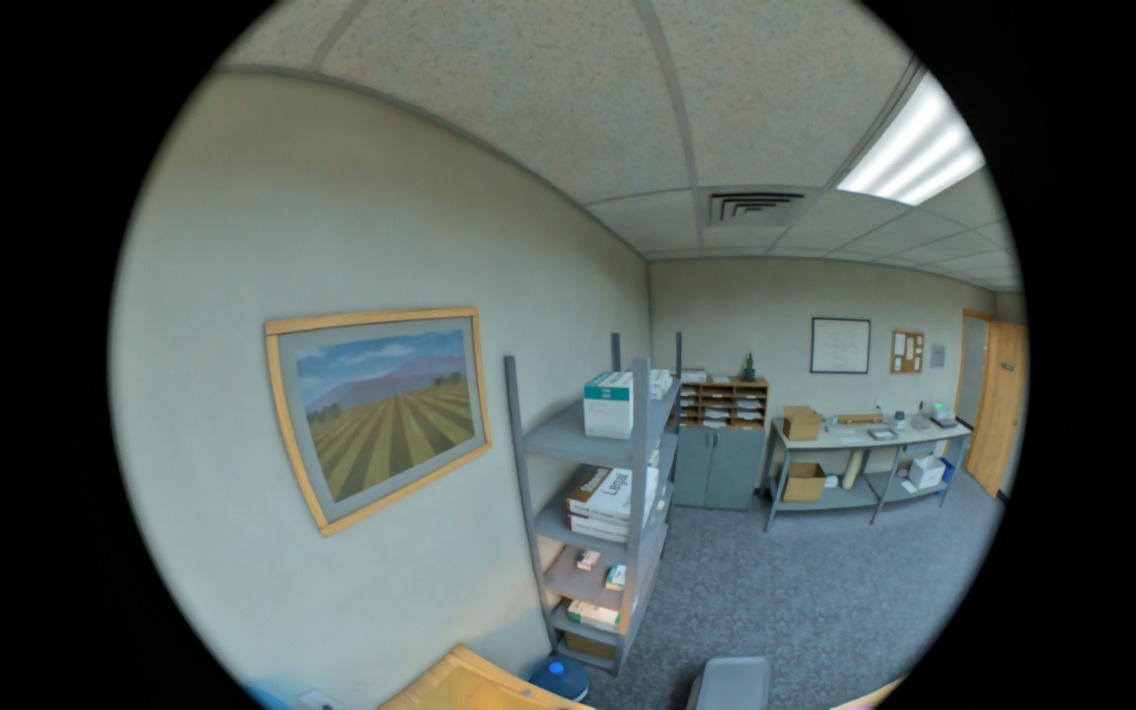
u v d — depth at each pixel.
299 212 0.283
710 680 0.577
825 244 1.410
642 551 1.076
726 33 0.208
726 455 2.219
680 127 0.576
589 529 0.819
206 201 0.106
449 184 0.582
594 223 1.425
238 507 0.177
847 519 1.503
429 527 0.546
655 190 1.041
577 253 1.240
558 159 0.793
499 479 0.788
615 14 0.220
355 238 0.397
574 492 0.900
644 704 0.650
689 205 1.180
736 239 1.690
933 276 1.030
